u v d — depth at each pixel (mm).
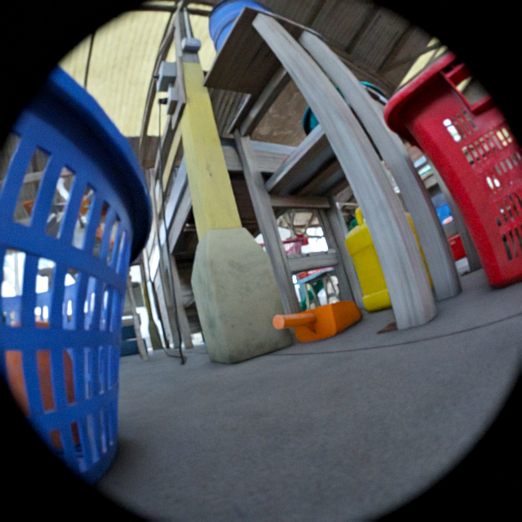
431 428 76
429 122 274
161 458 113
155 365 802
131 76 1858
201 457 114
